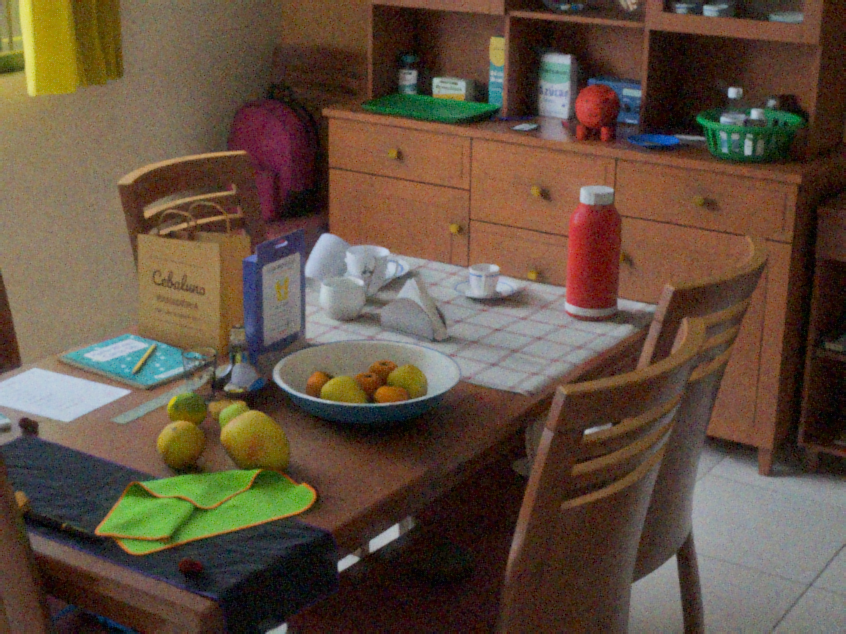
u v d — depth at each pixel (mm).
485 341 2850
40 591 1947
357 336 2866
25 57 4036
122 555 2008
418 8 4756
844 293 4154
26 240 4295
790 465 4164
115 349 2759
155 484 2196
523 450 3014
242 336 2532
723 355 2725
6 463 2286
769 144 3845
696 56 4285
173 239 2758
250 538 2060
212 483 2203
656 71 4159
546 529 2113
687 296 2472
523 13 4270
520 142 4173
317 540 2061
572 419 2027
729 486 4027
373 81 4625
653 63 4133
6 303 3165
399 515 2352
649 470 2238
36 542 2043
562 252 4205
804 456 4225
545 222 4213
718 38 4235
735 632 3302
